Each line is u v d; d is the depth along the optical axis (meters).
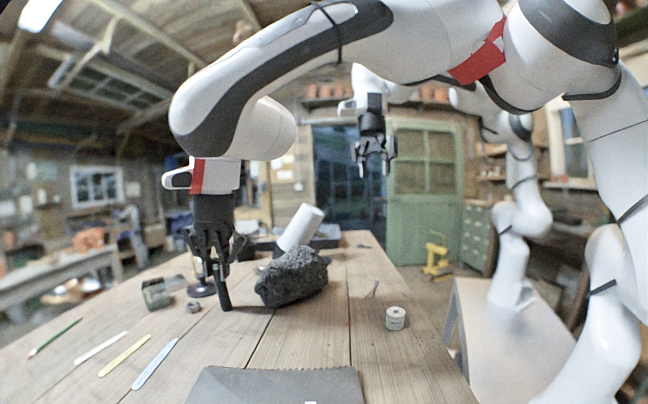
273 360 0.250
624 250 0.093
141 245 2.709
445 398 0.163
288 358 0.256
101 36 0.587
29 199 0.936
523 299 0.513
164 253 3.613
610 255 0.118
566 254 1.009
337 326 0.330
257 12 1.093
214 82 0.132
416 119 2.169
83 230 1.704
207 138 0.155
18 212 0.773
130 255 2.748
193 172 0.243
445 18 0.112
